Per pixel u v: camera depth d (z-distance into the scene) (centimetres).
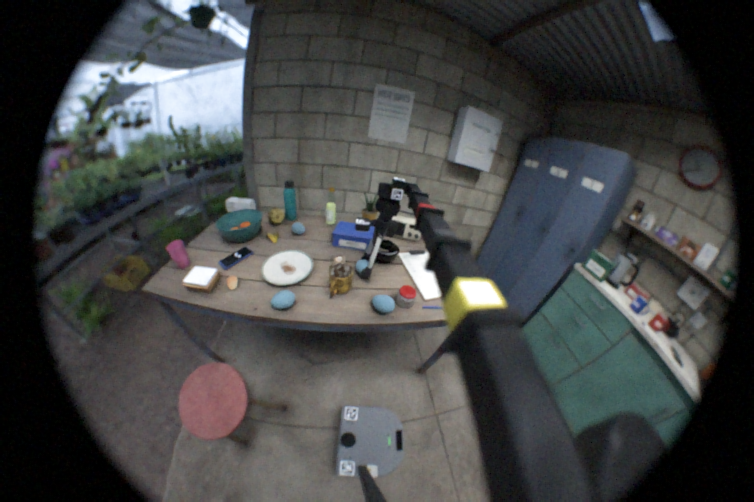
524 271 128.2
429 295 64.0
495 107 113.4
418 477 44.0
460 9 60.6
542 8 31.7
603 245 82.9
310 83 91.9
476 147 118.8
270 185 127.5
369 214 99.1
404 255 84.3
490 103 111.4
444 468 47.5
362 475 29.7
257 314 43.8
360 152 126.0
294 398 71.2
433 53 88.2
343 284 55.9
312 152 120.2
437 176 144.5
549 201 106.1
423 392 86.9
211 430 24.3
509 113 116.2
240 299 46.1
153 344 55.9
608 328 50.4
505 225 154.5
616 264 59.8
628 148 54.7
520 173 134.0
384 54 87.1
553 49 56.7
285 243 76.6
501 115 117.3
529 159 122.2
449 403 80.8
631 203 59.6
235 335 90.9
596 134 78.1
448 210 164.5
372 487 20.9
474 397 9.0
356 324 50.0
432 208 31.9
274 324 47.0
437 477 43.5
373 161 131.3
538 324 100.0
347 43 79.4
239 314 42.4
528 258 125.4
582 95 79.6
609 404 32.3
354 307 54.7
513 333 10.8
